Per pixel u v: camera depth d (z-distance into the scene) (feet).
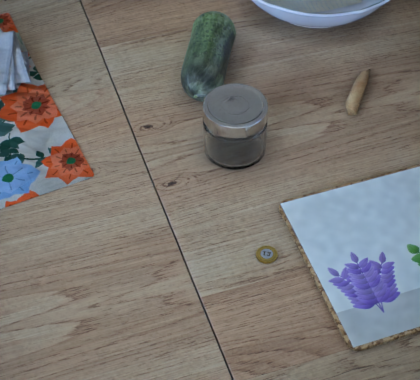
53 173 3.823
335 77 4.170
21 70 4.138
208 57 4.009
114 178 3.808
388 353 3.296
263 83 4.146
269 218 3.677
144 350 3.312
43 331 3.360
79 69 4.211
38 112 4.041
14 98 4.095
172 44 4.310
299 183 3.787
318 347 3.315
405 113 4.031
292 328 3.365
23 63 4.162
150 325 3.376
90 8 4.479
